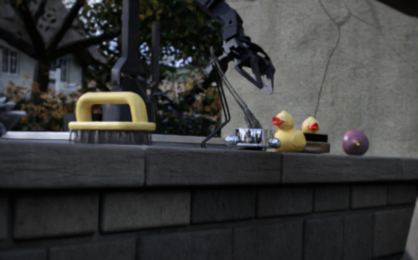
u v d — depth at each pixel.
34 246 1.387
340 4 3.592
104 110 2.678
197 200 1.781
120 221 1.560
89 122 1.739
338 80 3.585
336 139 3.580
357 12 3.565
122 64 2.673
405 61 3.487
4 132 1.479
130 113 2.646
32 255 1.365
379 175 2.571
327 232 2.334
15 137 2.604
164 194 1.677
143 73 2.731
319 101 3.612
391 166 2.658
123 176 1.514
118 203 1.555
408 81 3.481
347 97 3.569
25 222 1.354
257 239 2.008
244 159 1.877
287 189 2.130
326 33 3.609
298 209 2.183
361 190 2.538
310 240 2.243
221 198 1.862
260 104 3.704
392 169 2.666
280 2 3.686
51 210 1.405
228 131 3.753
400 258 2.853
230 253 1.890
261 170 1.943
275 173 2.001
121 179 1.510
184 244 1.735
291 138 2.318
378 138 3.518
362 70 3.550
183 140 2.497
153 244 1.645
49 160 1.353
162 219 1.672
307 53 3.636
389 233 2.747
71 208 1.447
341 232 2.415
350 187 2.488
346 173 2.356
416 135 3.462
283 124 2.324
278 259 2.100
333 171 2.282
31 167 1.319
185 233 1.745
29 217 1.362
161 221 1.669
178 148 1.664
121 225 1.563
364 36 3.551
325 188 2.327
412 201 2.944
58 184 1.372
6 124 1.560
